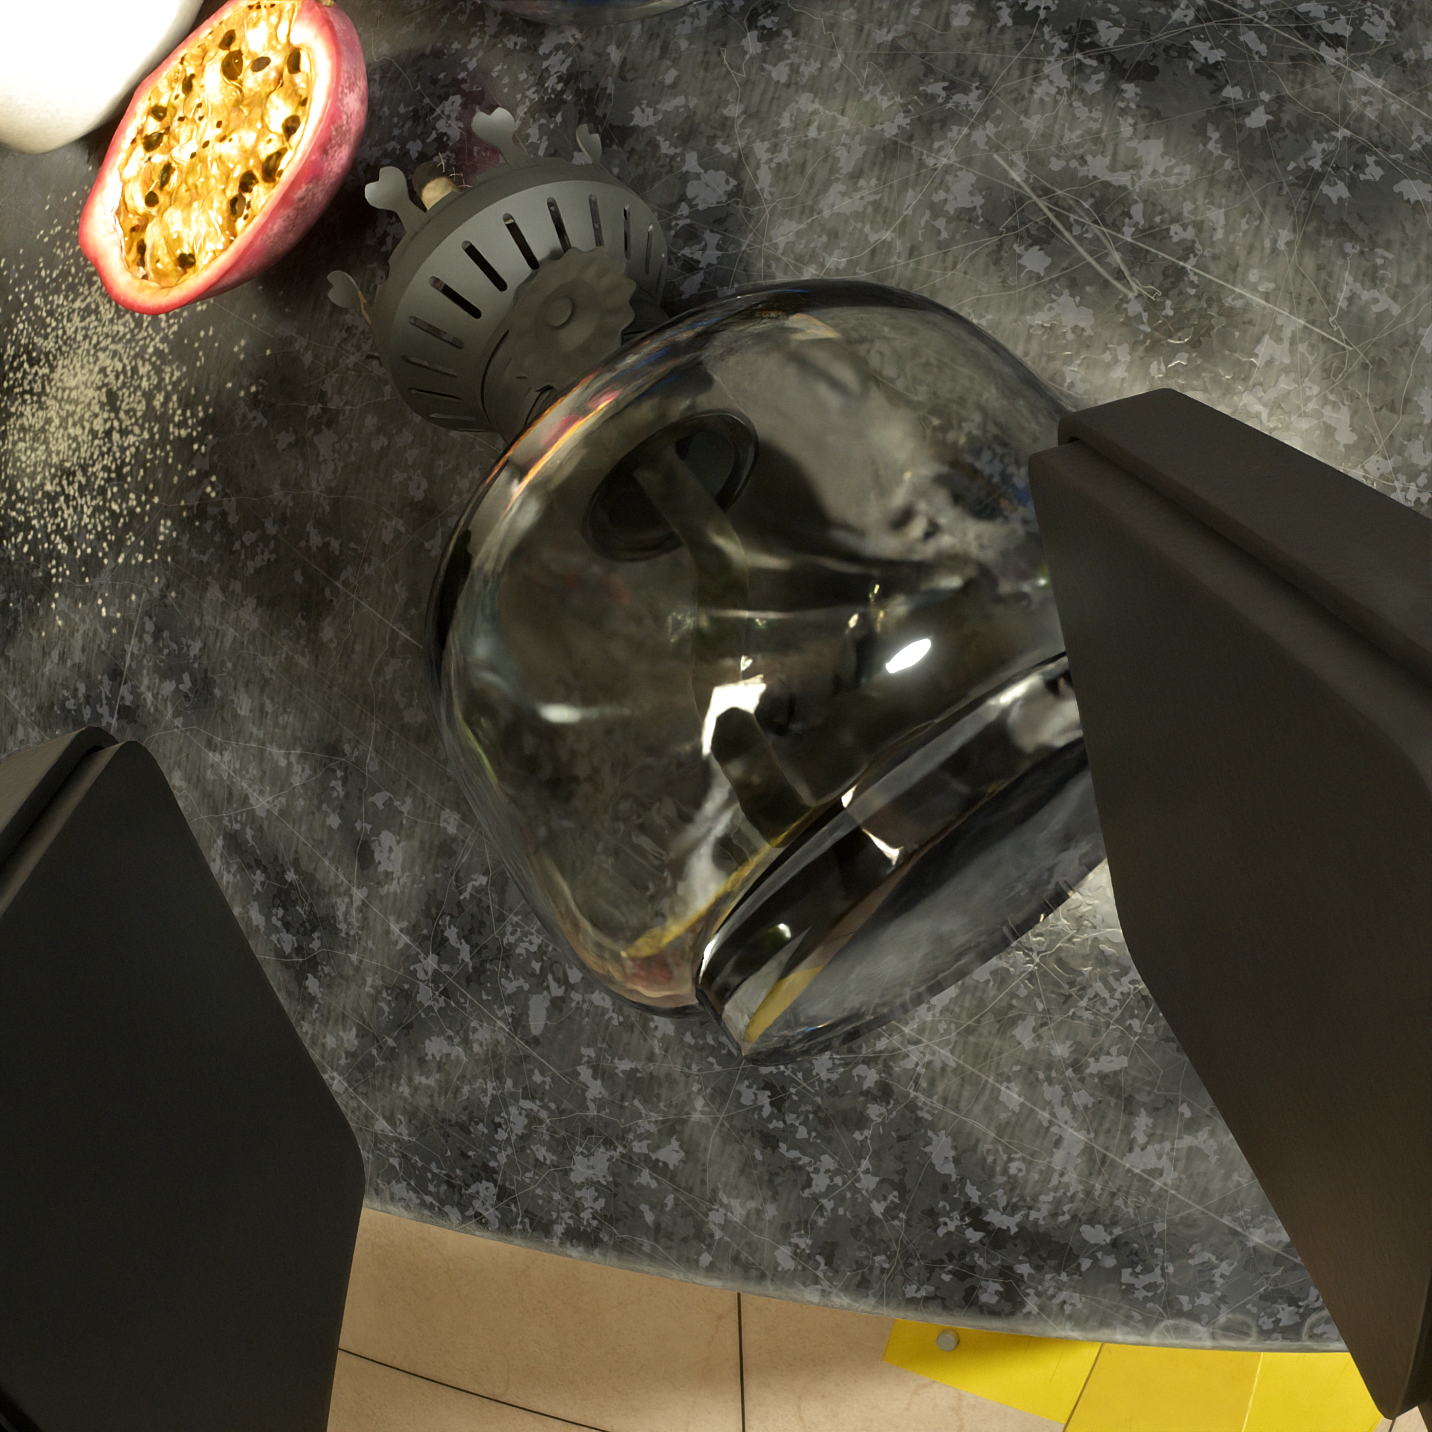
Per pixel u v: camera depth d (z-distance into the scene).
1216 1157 0.170
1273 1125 0.051
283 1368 0.055
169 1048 0.057
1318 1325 0.164
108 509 0.249
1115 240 0.168
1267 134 0.158
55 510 0.257
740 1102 0.199
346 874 0.228
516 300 0.159
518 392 0.158
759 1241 0.199
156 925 0.060
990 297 0.176
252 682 0.234
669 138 0.194
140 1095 0.053
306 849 0.231
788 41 0.185
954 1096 0.185
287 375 0.227
